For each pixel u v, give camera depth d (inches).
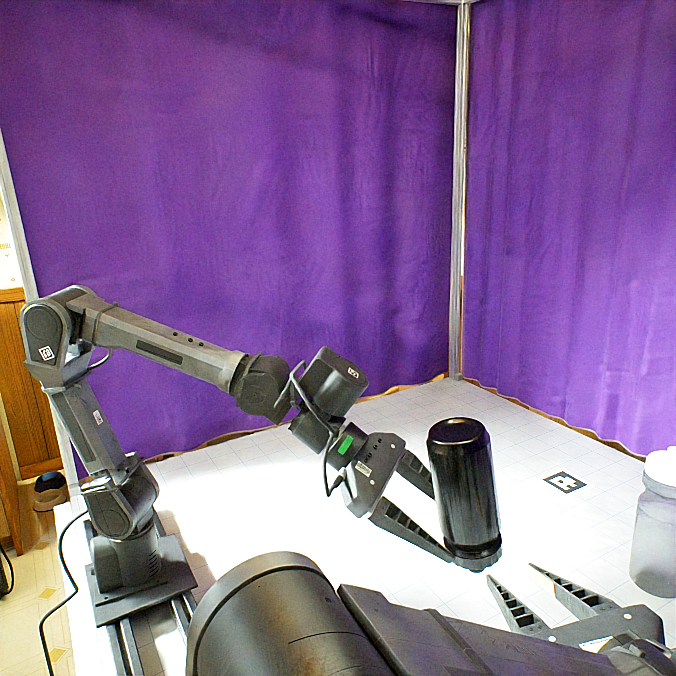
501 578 33.67
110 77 40.39
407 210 55.77
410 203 55.62
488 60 51.97
